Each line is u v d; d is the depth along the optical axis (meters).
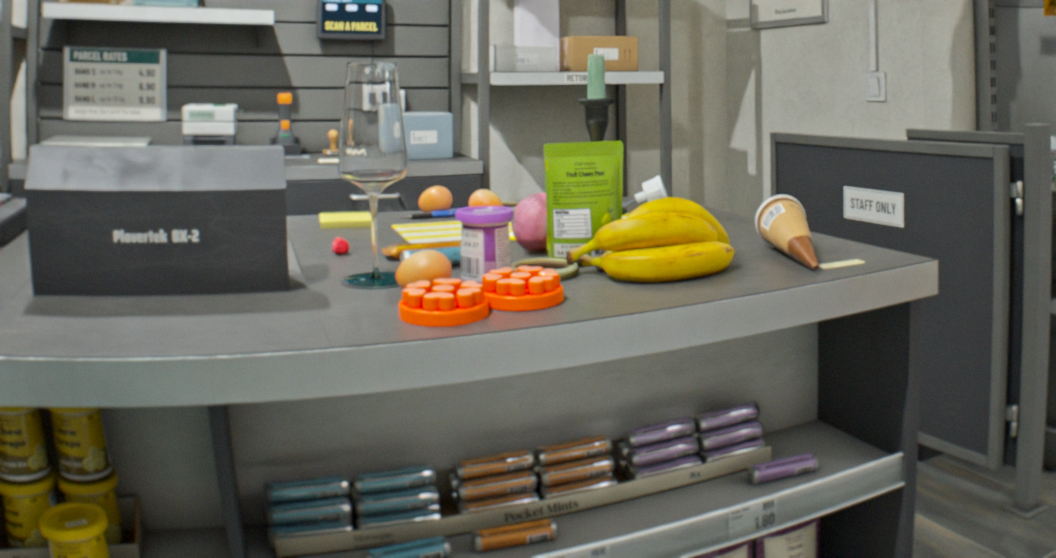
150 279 0.747
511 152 2.926
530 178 2.953
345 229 1.187
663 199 0.992
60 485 0.614
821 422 1.099
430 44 2.794
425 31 2.789
